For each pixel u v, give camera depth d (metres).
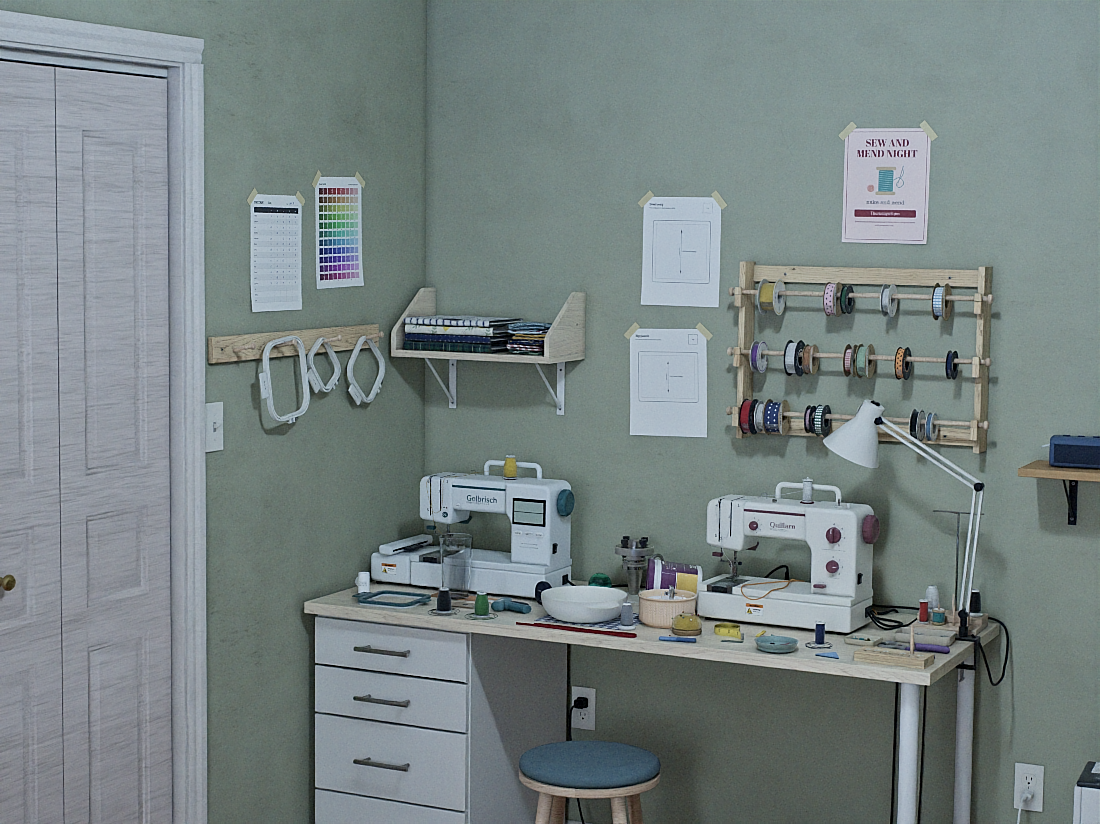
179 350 4.491
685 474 5.152
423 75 5.385
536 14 5.238
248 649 4.784
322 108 4.950
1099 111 4.613
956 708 4.880
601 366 5.235
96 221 4.249
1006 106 4.708
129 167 4.339
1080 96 4.630
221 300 4.612
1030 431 4.744
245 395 4.718
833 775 5.037
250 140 4.682
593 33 5.169
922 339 4.844
